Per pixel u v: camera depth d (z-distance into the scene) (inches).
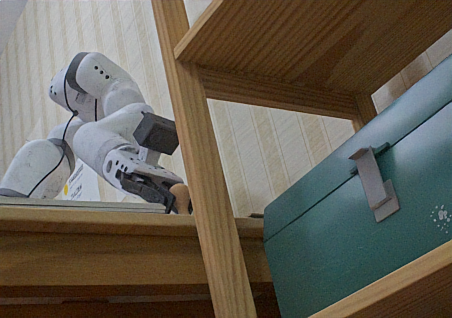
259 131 58.24
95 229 34.32
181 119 36.18
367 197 26.95
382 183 26.32
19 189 54.72
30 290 32.08
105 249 34.54
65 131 58.90
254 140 58.72
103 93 55.48
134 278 34.61
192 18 69.09
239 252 33.42
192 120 36.02
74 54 95.67
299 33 37.69
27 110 111.54
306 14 36.28
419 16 38.54
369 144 27.74
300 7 35.64
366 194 27.01
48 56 105.02
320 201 29.94
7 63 124.33
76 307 37.10
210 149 35.70
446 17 39.16
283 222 32.11
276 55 39.14
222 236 33.35
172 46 37.93
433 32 40.32
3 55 127.23
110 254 34.55
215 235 33.16
